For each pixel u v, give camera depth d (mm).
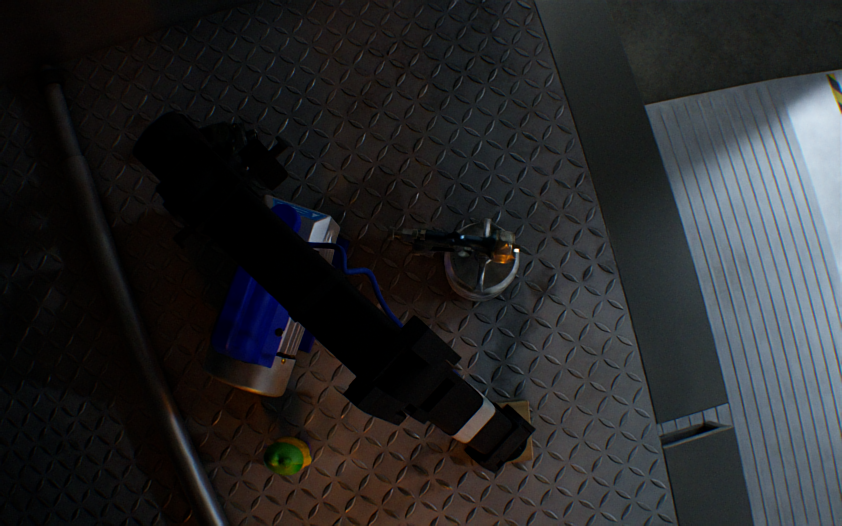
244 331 759
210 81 994
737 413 1763
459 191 949
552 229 934
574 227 933
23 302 965
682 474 877
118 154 987
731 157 1860
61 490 923
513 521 883
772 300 1797
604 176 940
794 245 1816
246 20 1005
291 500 904
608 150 945
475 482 894
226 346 710
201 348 940
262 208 528
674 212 927
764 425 1751
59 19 894
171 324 947
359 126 970
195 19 1011
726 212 1841
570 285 922
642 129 946
